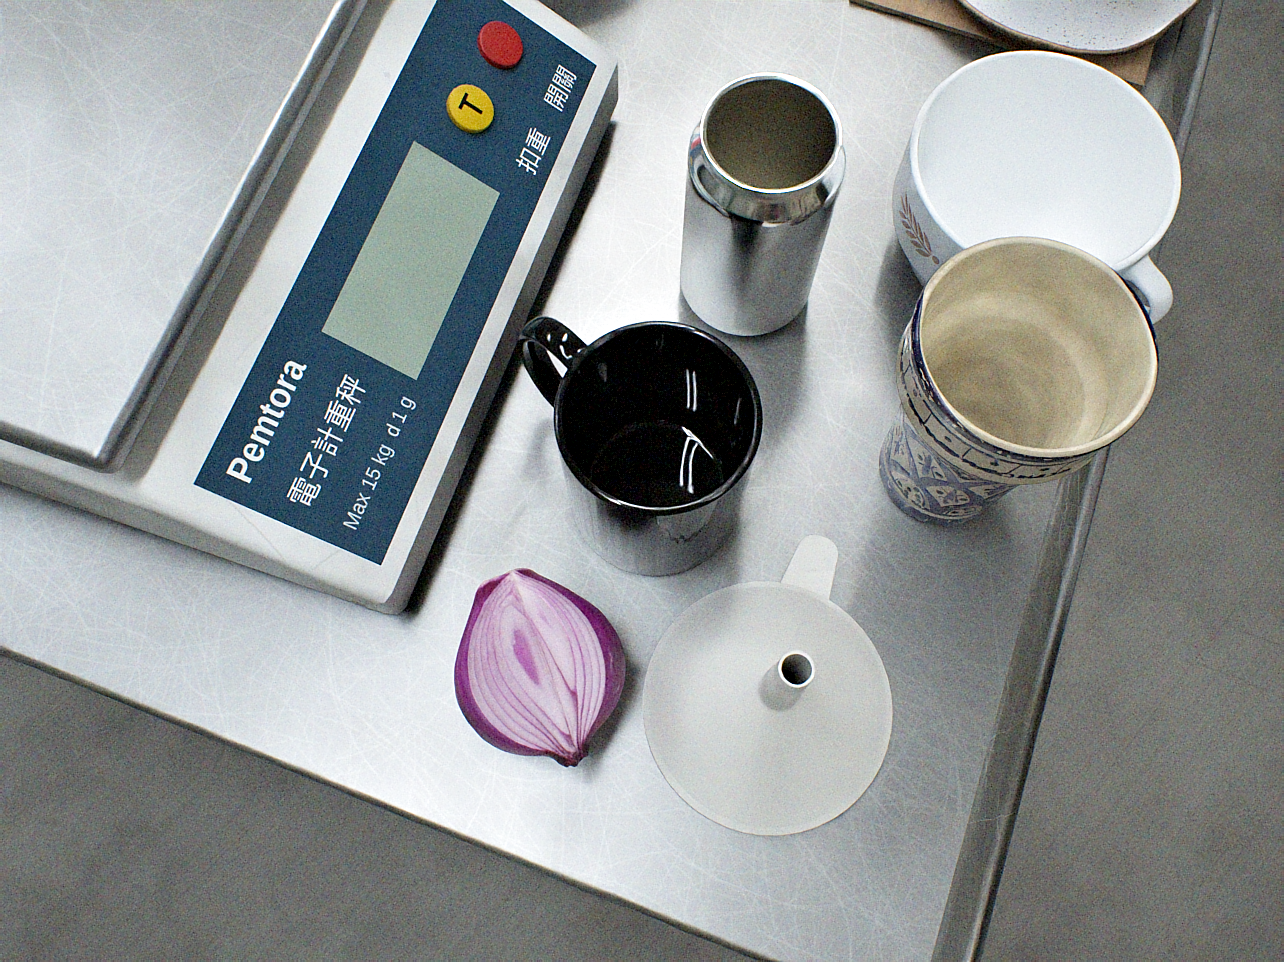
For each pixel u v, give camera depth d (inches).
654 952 46.36
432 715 18.55
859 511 19.87
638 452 19.87
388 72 18.78
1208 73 61.86
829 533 19.72
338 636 18.96
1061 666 50.65
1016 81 19.78
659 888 17.70
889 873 17.83
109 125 16.98
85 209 16.48
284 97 17.21
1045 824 48.33
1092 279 15.80
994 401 19.08
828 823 18.07
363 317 17.96
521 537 19.60
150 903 46.68
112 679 18.66
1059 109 20.11
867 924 17.57
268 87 17.26
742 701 16.92
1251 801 48.79
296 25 17.67
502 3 20.04
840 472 20.11
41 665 18.74
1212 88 61.52
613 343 16.87
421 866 47.35
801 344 20.95
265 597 19.17
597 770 18.29
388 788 18.14
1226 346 56.22
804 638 17.74
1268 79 61.78
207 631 18.96
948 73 23.09
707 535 17.67
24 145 16.84
